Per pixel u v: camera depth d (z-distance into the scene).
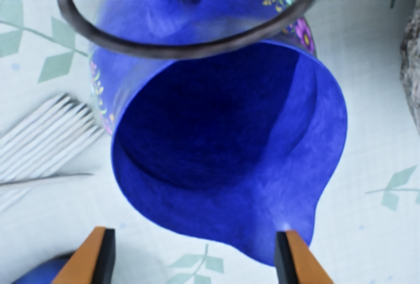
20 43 0.380
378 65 0.439
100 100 0.308
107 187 0.452
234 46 0.170
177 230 0.311
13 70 0.389
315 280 0.128
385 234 0.534
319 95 0.312
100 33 0.157
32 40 0.381
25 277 0.464
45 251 0.474
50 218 0.458
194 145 0.368
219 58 0.396
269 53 0.376
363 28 0.420
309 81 0.340
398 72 0.446
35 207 0.450
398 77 0.448
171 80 0.393
